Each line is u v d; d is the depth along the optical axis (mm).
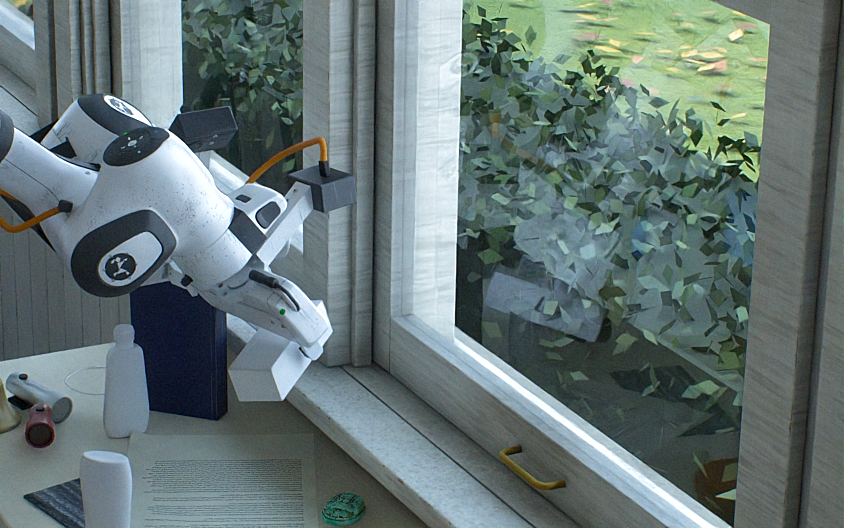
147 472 2656
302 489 2622
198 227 2425
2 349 3996
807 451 1898
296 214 2528
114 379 2714
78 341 3605
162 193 2389
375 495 2613
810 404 1885
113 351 2707
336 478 2652
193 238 2429
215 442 2735
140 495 2598
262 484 2631
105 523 2394
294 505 2585
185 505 2579
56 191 2466
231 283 2513
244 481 2638
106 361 2712
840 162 1772
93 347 2999
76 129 2707
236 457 2698
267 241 2515
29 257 3776
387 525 2545
